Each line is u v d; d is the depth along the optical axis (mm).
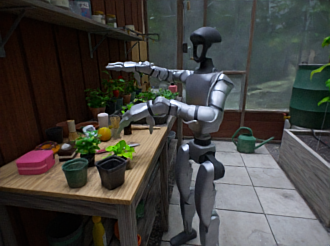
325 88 2143
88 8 1133
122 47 2000
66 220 953
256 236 1399
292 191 1865
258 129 2913
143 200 1324
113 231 1093
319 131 2180
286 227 1470
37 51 969
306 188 1754
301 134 2219
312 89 2195
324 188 1506
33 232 988
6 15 810
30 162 708
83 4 1114
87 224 1142
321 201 1536
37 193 642
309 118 2288
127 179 687
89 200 614
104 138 997
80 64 1335
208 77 868
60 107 1144
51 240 825
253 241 1361
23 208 926
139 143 983
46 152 782
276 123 2844
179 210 1650
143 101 1558
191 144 1064
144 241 1030
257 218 1556
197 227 1481
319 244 1333
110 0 1706
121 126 768
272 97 10001
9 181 686
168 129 1308
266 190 1885
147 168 773
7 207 847
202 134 1015
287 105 8690
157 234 1428
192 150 1050
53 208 663
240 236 1401
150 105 749
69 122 970
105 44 1647
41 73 999
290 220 1533
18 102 880
